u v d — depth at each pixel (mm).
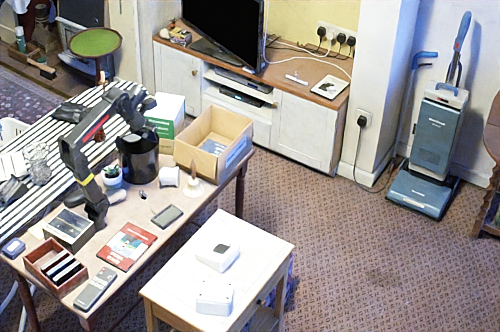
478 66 3256
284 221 3331
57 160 2584
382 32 3114
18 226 2294
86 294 2059
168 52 3889
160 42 3887
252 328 2421
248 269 2187
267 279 2150
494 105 2947
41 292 2919
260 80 3540
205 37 3867
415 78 3513
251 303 2094
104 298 2075
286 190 3530
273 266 2198
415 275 2997
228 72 3743
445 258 3079
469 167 3529
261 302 2124
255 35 3375
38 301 2873
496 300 2835
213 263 2169
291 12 3831
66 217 2307
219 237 2268
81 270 2101
